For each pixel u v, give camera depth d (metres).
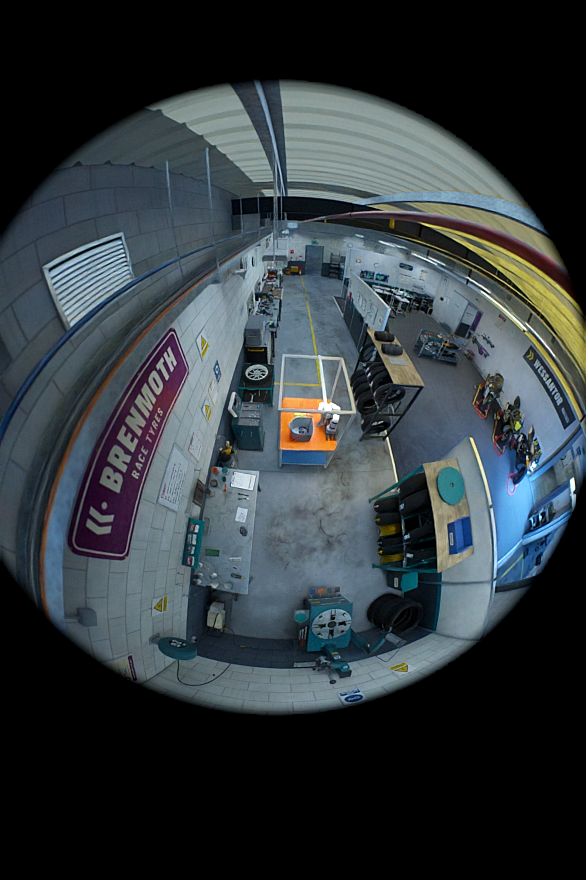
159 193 0.768
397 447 3.629
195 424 2.102
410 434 3.806
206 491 2.179
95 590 0.376
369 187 1.310
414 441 3.681
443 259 8.345
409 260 9.301
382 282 7.925
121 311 0.882
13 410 0.209
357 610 1.667
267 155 0.574
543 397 1.945
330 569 2.256
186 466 1.836
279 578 2.204
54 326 0.443
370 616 1.454
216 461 2.800
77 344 0.606
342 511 2.906
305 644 1.091
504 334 3.636
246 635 1.450
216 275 1.021
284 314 7.373
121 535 0.785
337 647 0.956
